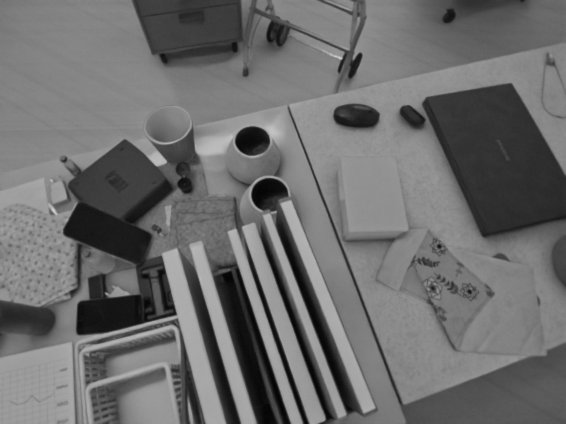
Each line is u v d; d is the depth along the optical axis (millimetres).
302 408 406
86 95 1995
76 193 746
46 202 789
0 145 1863
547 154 844
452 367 691
